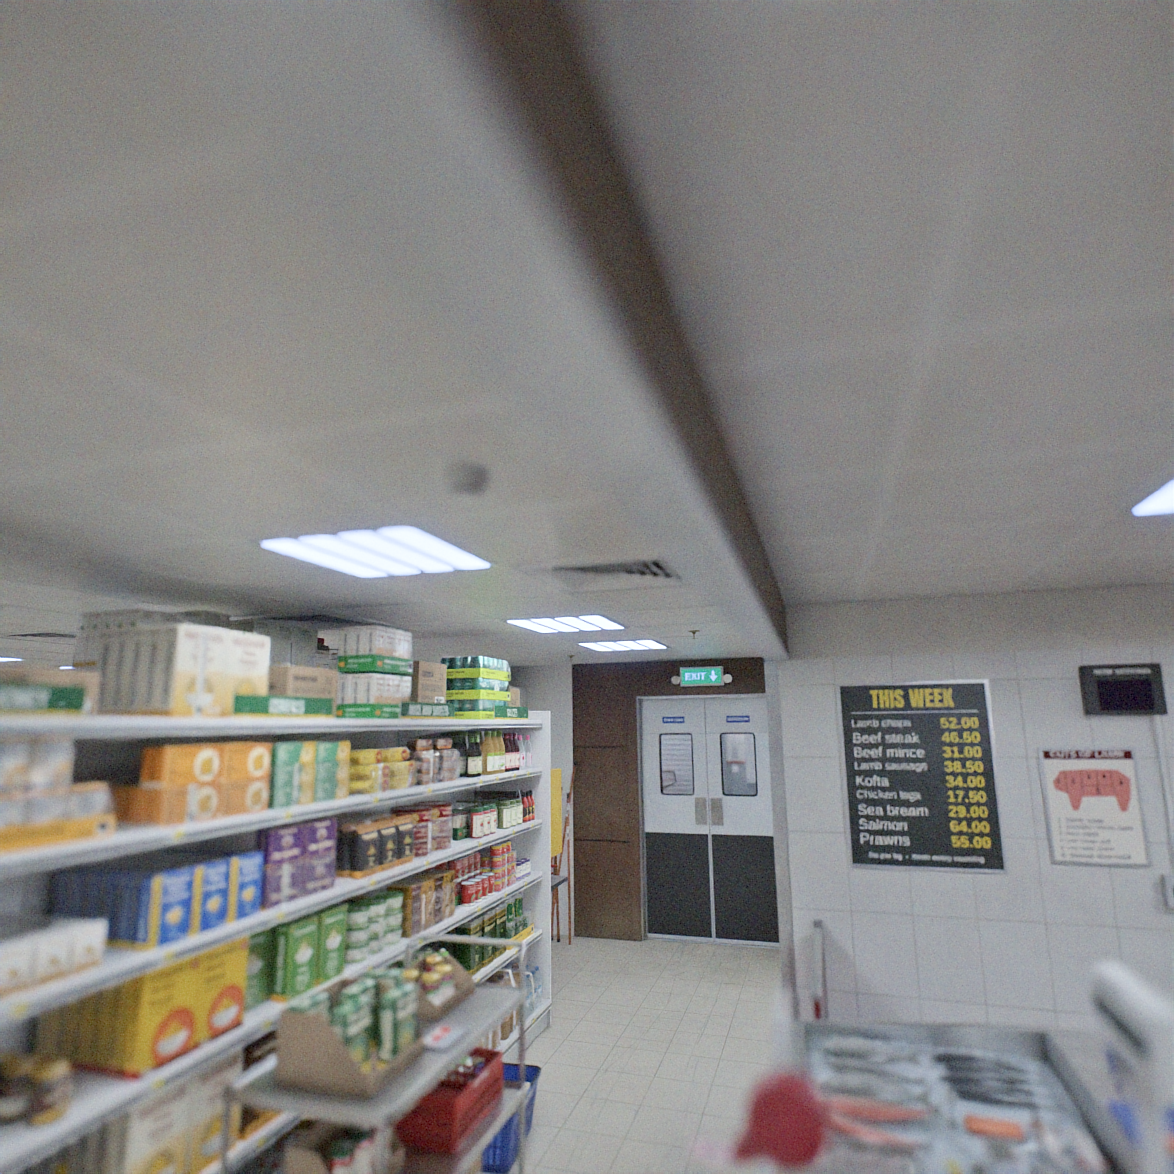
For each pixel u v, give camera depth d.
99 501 1.792
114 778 2.387
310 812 2.599
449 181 0.392
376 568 2.553
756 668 6.256
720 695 6.336
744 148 0.714
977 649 3.230
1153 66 0.629
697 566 1.363
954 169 0.744
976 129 0.692
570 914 6.189
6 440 1.408
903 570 2.723
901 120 0.683
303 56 0.318
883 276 0.922
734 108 0.667
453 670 4.139
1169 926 2.861
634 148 0.712
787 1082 1.133
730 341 1.075
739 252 0.872
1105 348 1.108
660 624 4.142
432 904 3.381
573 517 1.979
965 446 1.500
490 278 0.477
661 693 6.470
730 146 0.711
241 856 2.331
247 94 0.336
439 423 1.354
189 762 2.146
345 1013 2.019
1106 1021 1.272
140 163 0.724
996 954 3.019
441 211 0.415
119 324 1.010
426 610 3.540
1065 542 2.328
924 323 1.029
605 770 6.510
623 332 0.639
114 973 1.860
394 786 3.153
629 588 2.981
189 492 1.731
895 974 3.117
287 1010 2.085
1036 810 3.059
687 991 5.018
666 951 5.904
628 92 0.649
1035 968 2.970
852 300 0.974
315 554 2.331
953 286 0.945
